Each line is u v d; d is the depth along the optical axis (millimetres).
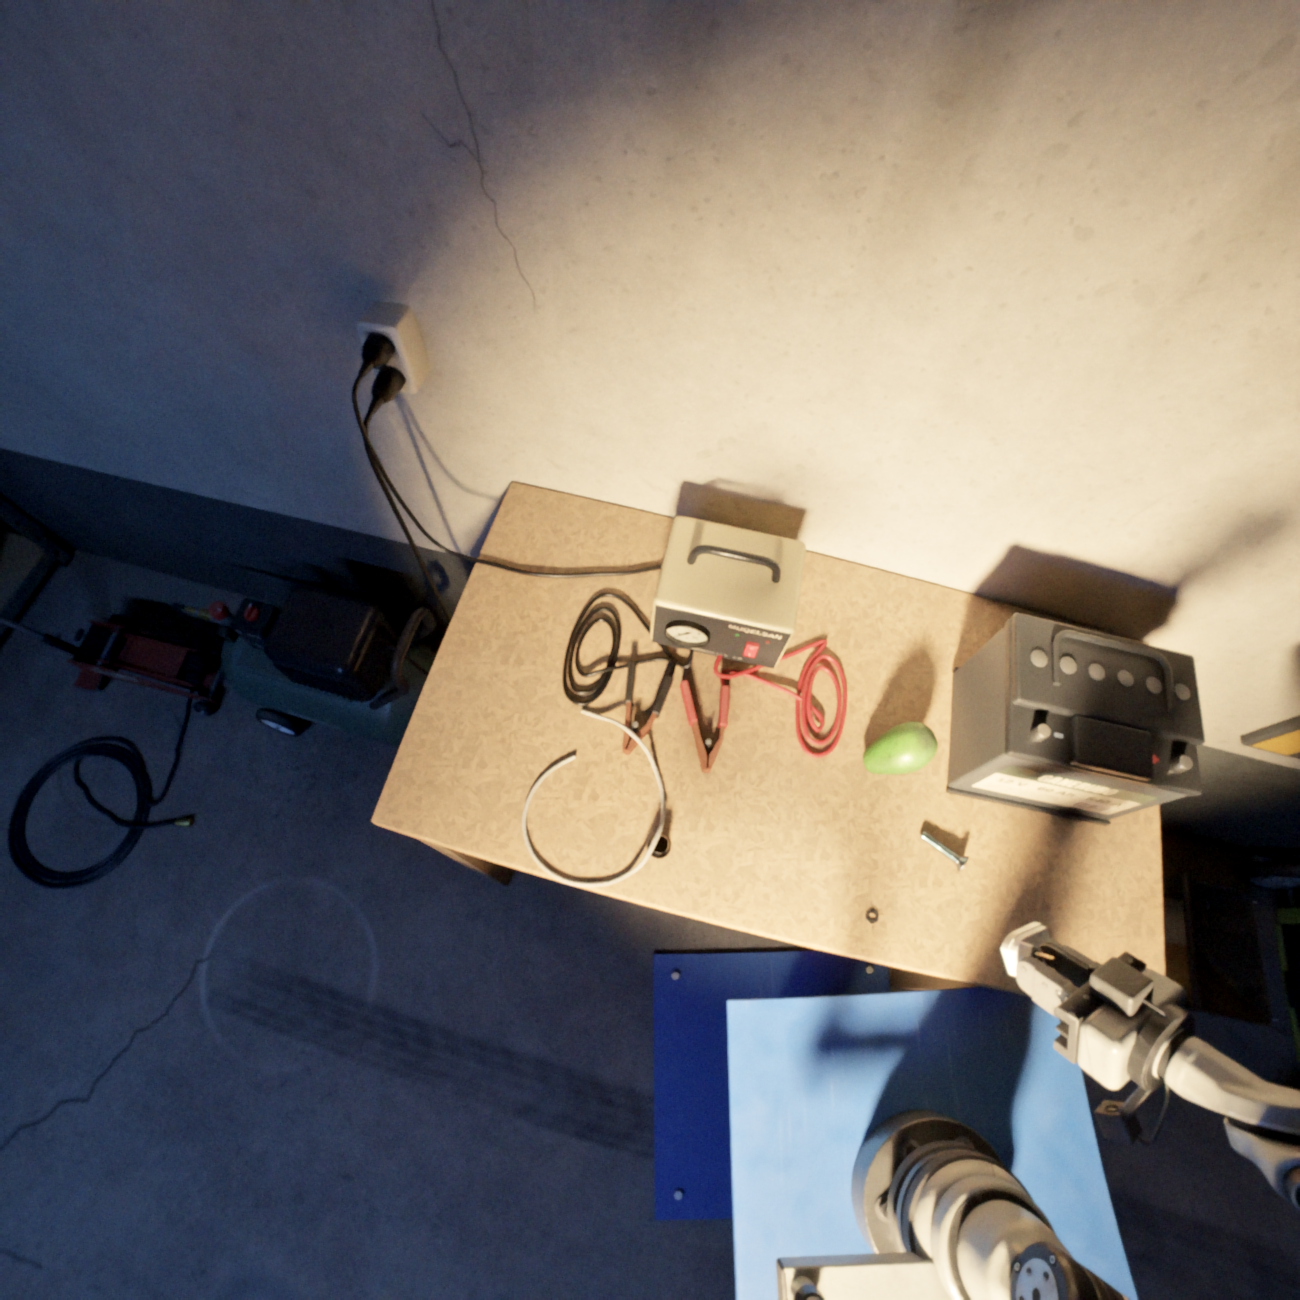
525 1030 1477
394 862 1623
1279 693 1010
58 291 910
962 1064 775
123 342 981
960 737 872
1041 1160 732
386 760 1728
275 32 539
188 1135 1354
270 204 696
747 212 589
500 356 835
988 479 800
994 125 472
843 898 823
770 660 912
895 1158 694
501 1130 1387
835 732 913
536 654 947
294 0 515
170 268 817
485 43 509
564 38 493
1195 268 518
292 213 701
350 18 516
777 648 876
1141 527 790
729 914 813
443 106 562
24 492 1654
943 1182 611
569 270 695
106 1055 1410
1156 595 891
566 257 681
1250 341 557
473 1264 1280
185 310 883
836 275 622
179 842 1616
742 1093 759
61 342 1020
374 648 1349
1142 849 853
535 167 597
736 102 506
